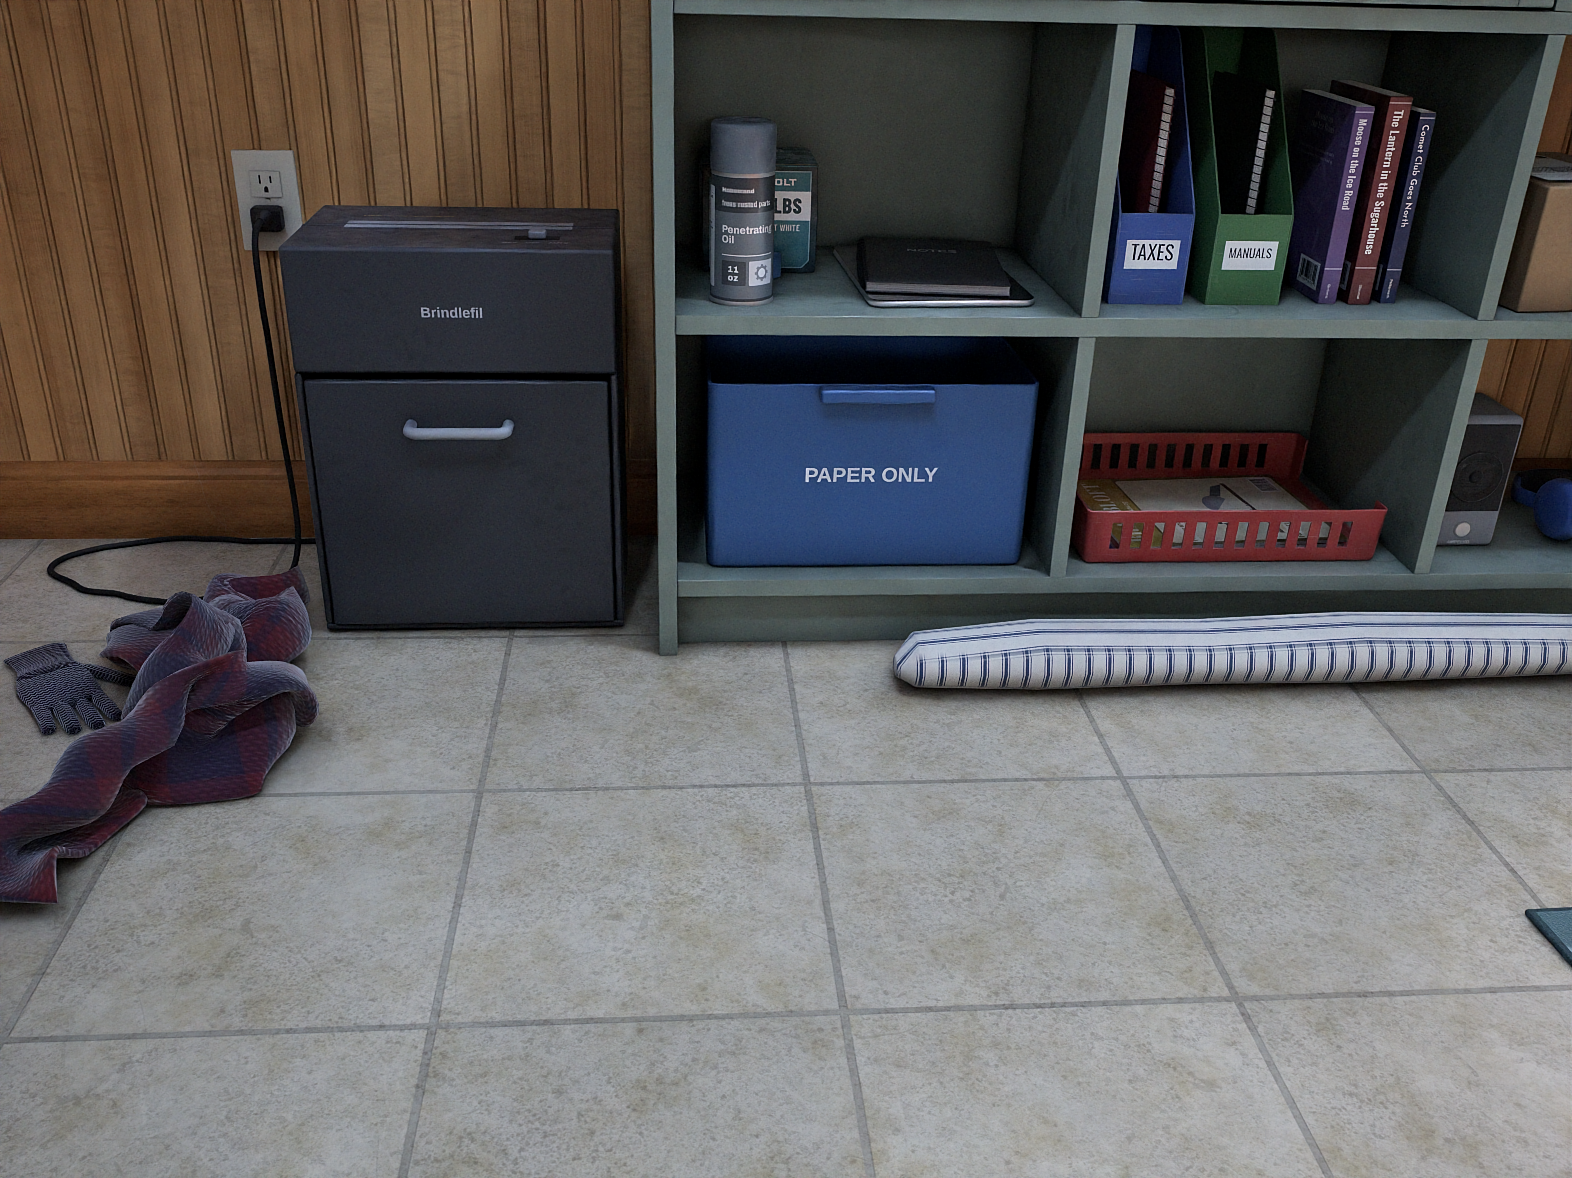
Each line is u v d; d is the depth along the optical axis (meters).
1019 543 1.567
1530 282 1.474
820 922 1.159
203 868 1.200
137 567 1.718
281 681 1.299
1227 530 1.581
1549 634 1.535
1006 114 1.632
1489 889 1.223
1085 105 1.403
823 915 1.167
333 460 1.488
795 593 1.538
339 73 1.581
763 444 1.489
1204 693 1.514
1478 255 1.455
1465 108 1.476
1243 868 1.240
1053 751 1.402
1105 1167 0.942
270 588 1.550
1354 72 1.641
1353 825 1.303
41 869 1.140
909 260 1.542
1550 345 1.840
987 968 1.115
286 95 1.587
